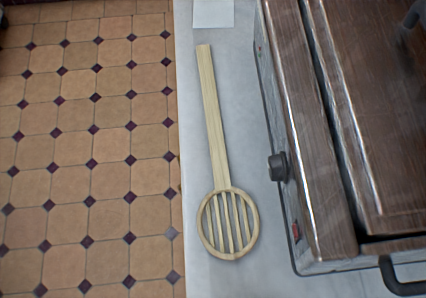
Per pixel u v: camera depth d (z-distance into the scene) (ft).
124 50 5.680
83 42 5.753
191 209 1.751
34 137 5.132
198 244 1.688
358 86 1.305
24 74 5.539
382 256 1.187
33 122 5.223
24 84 5.470
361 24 1.411
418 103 1.275
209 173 1.819
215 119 1.885
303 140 1.286
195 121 1.931
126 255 4.498
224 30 2.159
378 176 1.176
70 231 4.620
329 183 1.224
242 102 1.971
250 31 2.153
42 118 5.246
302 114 1.325
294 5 1.522
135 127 5.171
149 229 4.614
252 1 2.241
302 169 1.246
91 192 4.813
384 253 1.141
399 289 1.273
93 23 5.894
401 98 1.284
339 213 1.185
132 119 5.216
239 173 1.817
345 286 1.609
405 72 1.325
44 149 5.061
